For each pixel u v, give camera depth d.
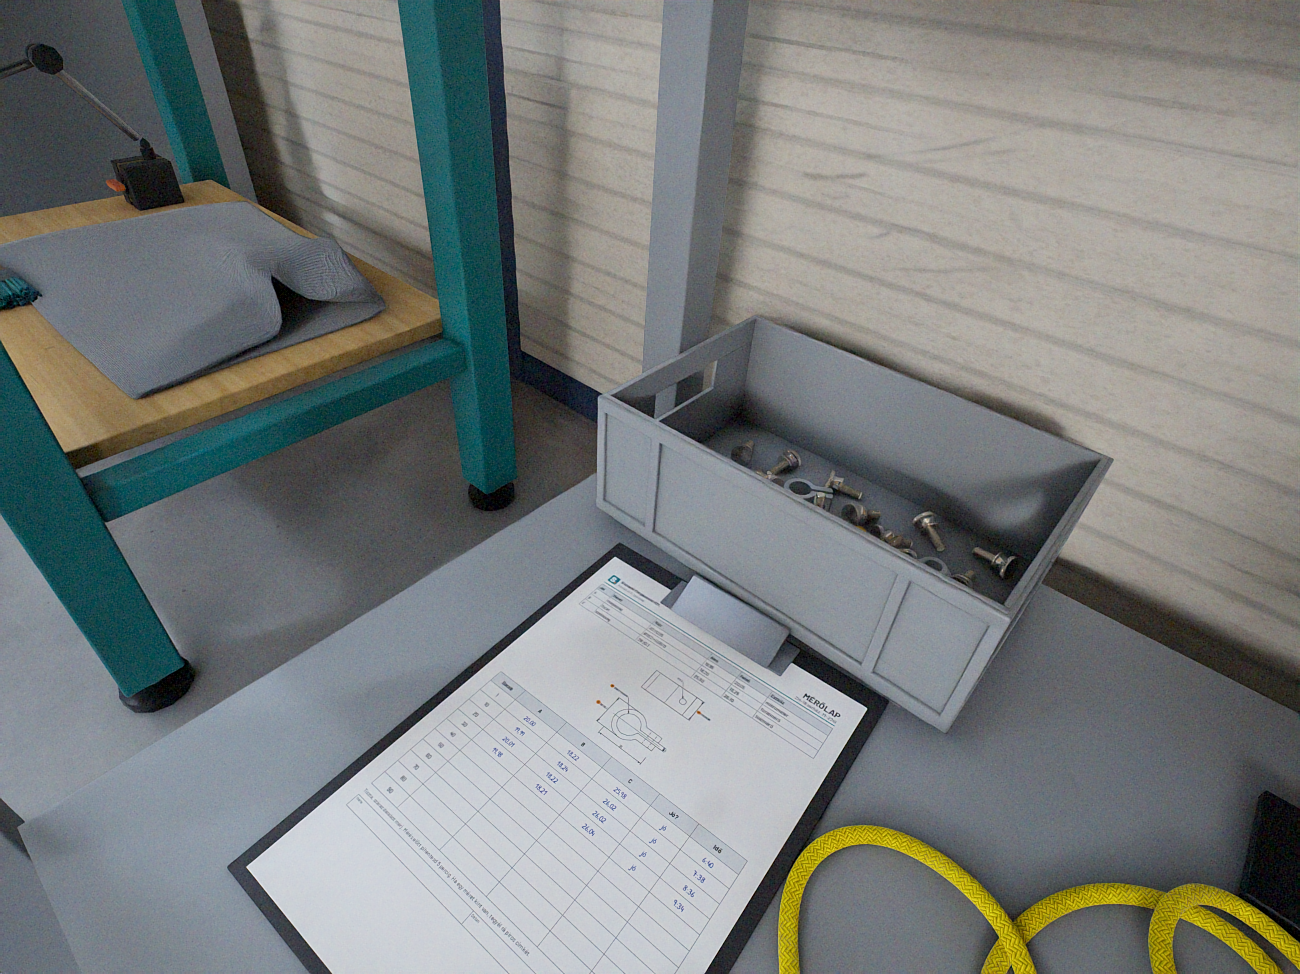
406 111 1.023
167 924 0.347
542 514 0.592
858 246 0.655
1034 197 0.544
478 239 0.688
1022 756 0.439
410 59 0.602
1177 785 0.429
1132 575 0.620
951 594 0.385
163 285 0.771
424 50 0.585
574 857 0.376
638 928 0.351
